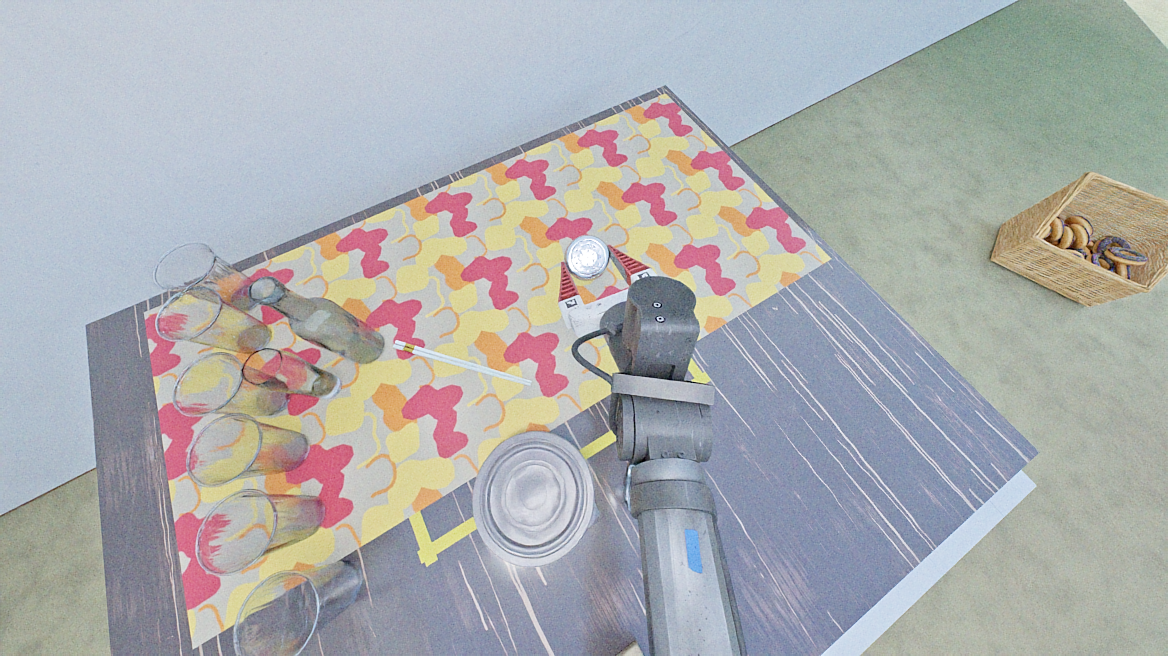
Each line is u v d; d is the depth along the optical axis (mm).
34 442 1021
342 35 672
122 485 570
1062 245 1455
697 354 666
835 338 681
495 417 617
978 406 635
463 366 645
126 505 560
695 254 749
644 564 235
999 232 1648
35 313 765
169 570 528
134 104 599
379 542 544
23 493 1151
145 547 538
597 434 609
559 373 648
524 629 506
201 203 768
